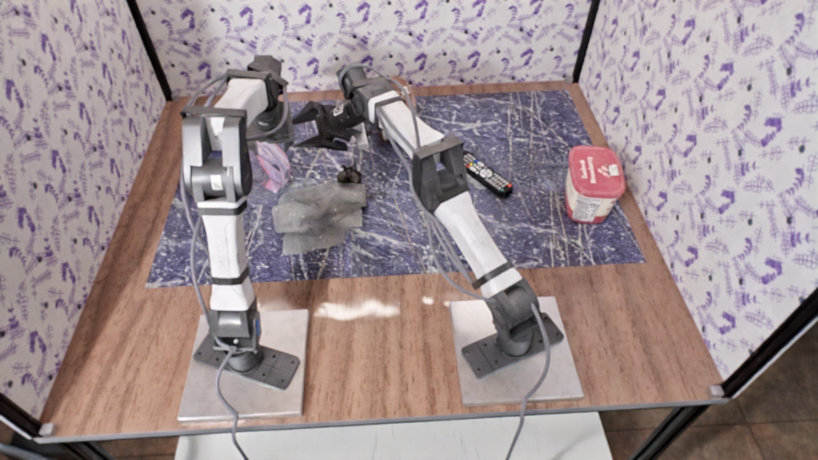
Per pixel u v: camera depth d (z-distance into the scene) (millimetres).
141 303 1147
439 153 1013
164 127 1552
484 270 961
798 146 799
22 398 938
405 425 1599
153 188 1383
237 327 930
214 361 1022
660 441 1177
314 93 1653
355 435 1582
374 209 1319
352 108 1173
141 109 1463
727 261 979
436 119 1555
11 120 945
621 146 1388
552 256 1213
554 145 1469
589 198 1199
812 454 1745
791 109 809
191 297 1155
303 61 1580
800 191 799
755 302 909
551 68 1642
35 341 980
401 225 1283
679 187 1125
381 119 1041
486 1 1473
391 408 984
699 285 1071
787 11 807
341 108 1193
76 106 1150
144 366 1048
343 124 1201
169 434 976
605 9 1443
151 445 1798
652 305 1123
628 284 1160
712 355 1039
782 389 1893
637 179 1309
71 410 991
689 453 1753
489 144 1477
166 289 1170
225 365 1016
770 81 849
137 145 1428
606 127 1474
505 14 1504
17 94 964
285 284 1174
